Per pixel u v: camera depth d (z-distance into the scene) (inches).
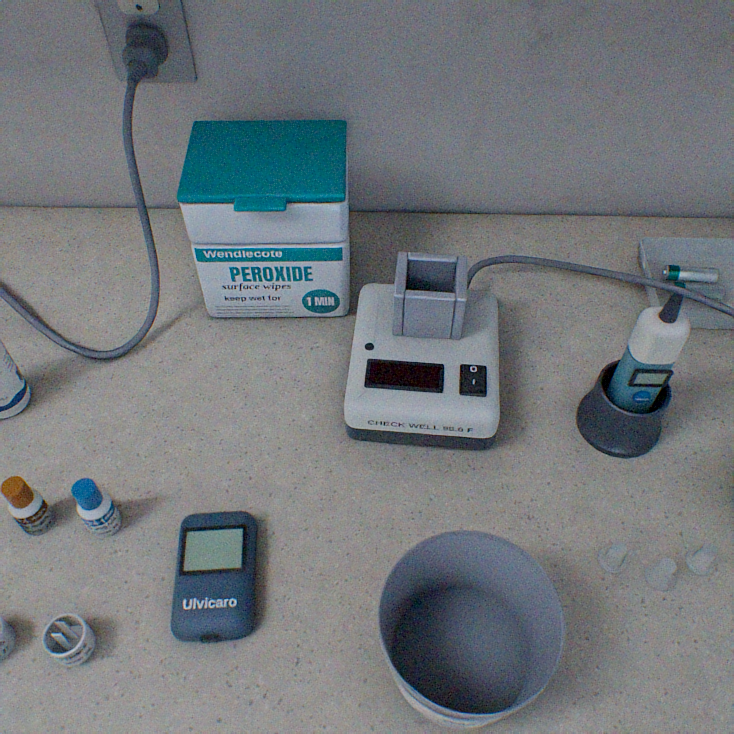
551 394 24.85
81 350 25.62
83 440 23.71
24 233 29.63
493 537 18.59
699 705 18.89
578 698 18.99
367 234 29.62
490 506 22.32
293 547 21.50
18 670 19.38
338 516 22.11
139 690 19.09
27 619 20.20
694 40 24.67
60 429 23.96
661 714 18.76
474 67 25.64
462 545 19.05
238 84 26.35
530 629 19.29
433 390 22.41
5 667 19.42
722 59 25.18
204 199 22.42
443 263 23.36
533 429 24.00
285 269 24.79
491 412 22.08
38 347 26.04
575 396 24.80
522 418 24.26
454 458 23.33
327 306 26.25
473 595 20.48
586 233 29.69
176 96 26.78
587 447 23.59
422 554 18.84
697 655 19.65
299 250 24.14
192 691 19.08
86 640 19.20
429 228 29.85
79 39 25.14
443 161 28.75
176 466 23.13
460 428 22.34
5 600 20.52
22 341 26.21
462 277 22.78
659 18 24.12
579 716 18.73
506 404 24.60
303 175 22.93
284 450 23.50
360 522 21.99
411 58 25.43
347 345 26.12
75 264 28.56
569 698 18.99
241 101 26.89
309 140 24.02
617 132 27.54
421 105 26.85
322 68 25.80
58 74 26.19
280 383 25.11
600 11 23.99
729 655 19.65
